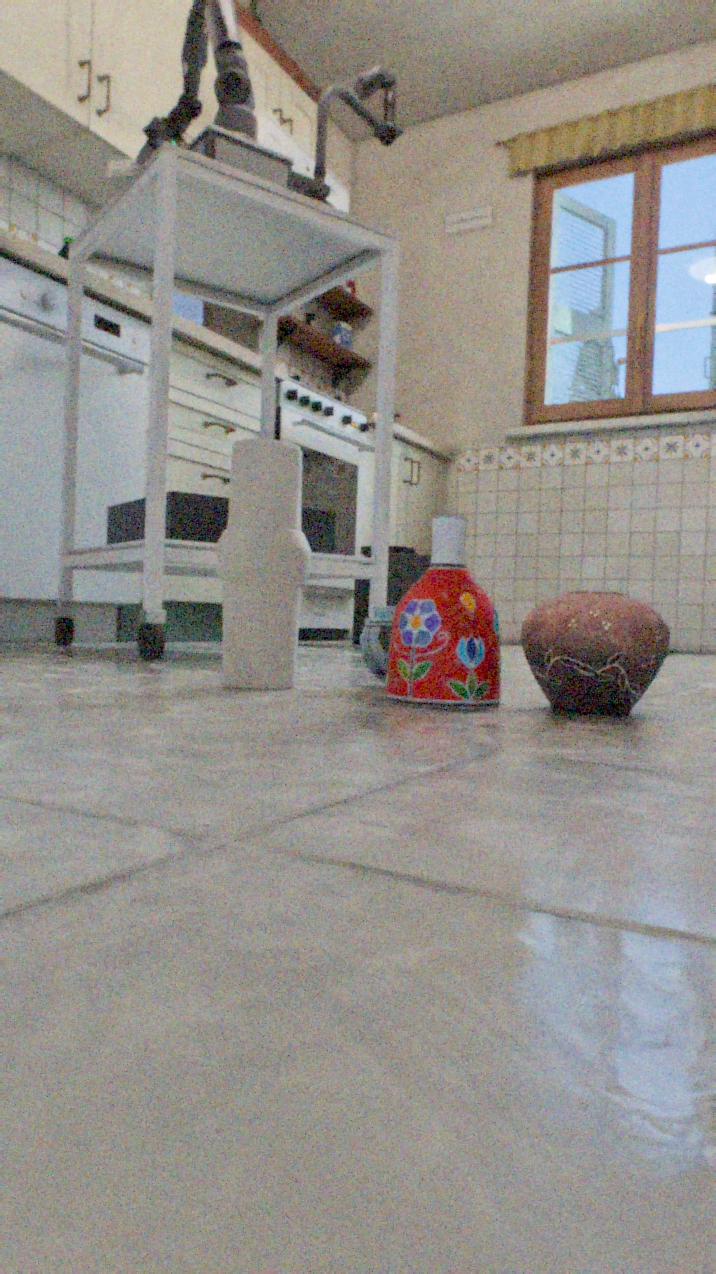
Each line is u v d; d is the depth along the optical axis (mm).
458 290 3940
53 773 446
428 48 3508
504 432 3747
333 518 1813
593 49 3476
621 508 3557
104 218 1710
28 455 1906
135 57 2489
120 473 2153
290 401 2798
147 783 430
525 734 679
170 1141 140
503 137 3833
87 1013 183
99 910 246
